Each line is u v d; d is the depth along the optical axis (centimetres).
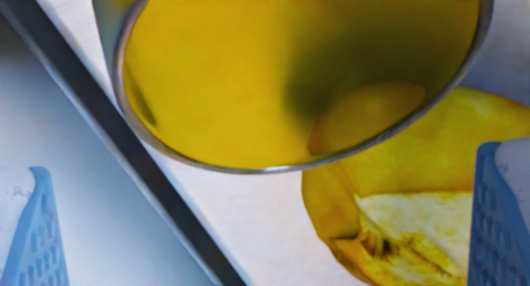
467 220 33.7
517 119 34.2
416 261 35.6
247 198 40.9
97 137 43.4
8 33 38.0
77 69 44.3
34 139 36.6
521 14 34.8
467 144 33.4
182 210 52.0
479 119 33.7
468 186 33.5
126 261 41.0
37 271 14.7
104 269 38.3
